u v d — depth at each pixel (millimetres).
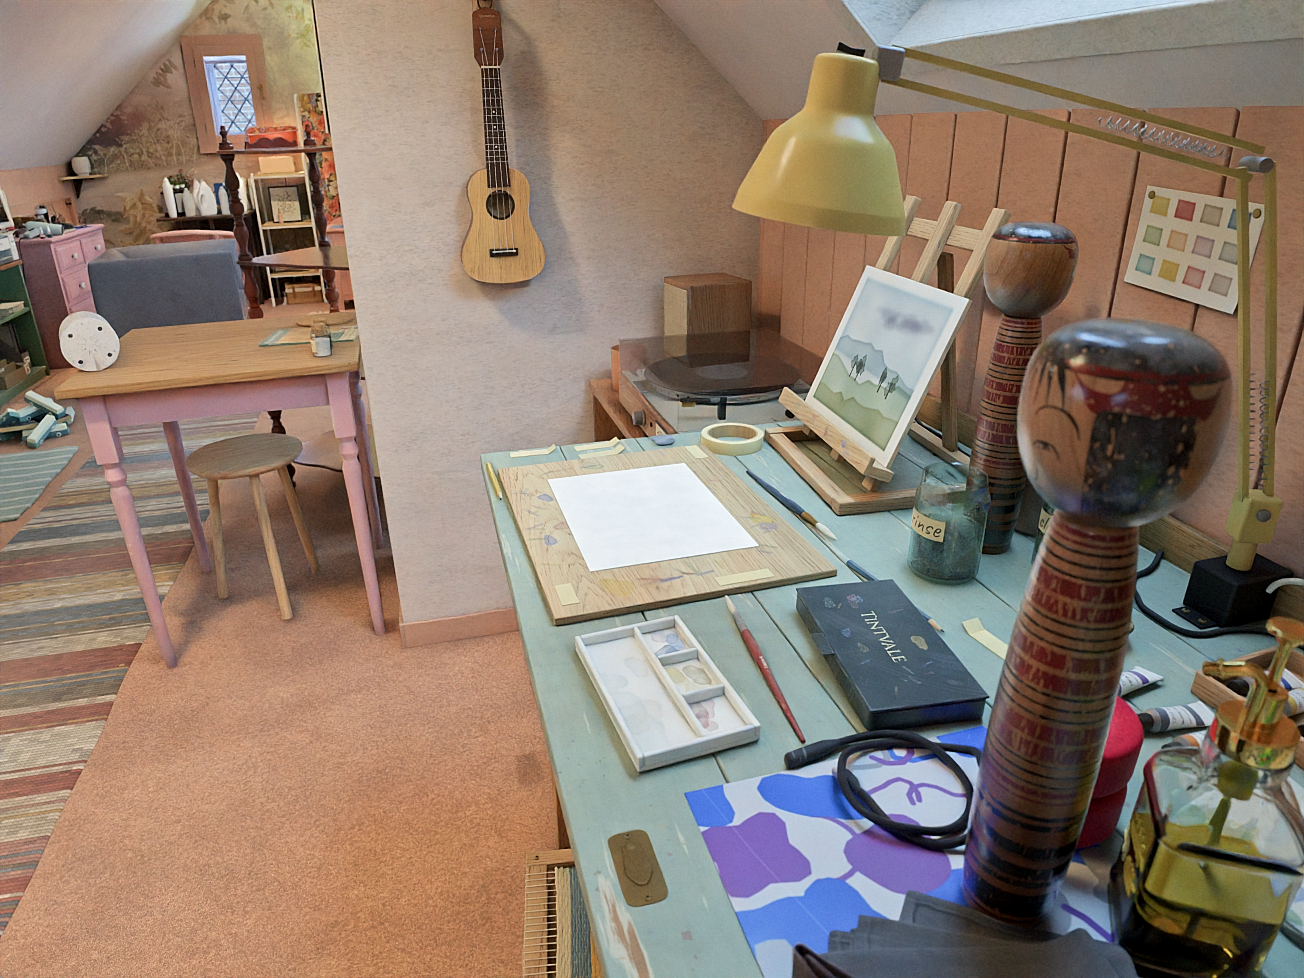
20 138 5009
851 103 657
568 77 1743
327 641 2184
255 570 2546
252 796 1660
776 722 673
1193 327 879
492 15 1608
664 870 537
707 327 1832
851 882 524
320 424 3848
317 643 2175
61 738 1808
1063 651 408
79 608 2329
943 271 1085
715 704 686
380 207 1741
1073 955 449
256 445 2233
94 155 6230
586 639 764
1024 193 1100
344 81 1631
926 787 601
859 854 545
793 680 725
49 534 2780
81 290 5008
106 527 2829
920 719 659
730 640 784
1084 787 437
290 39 6305
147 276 4093
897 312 1093
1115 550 387
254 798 1655
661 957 478
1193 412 335
